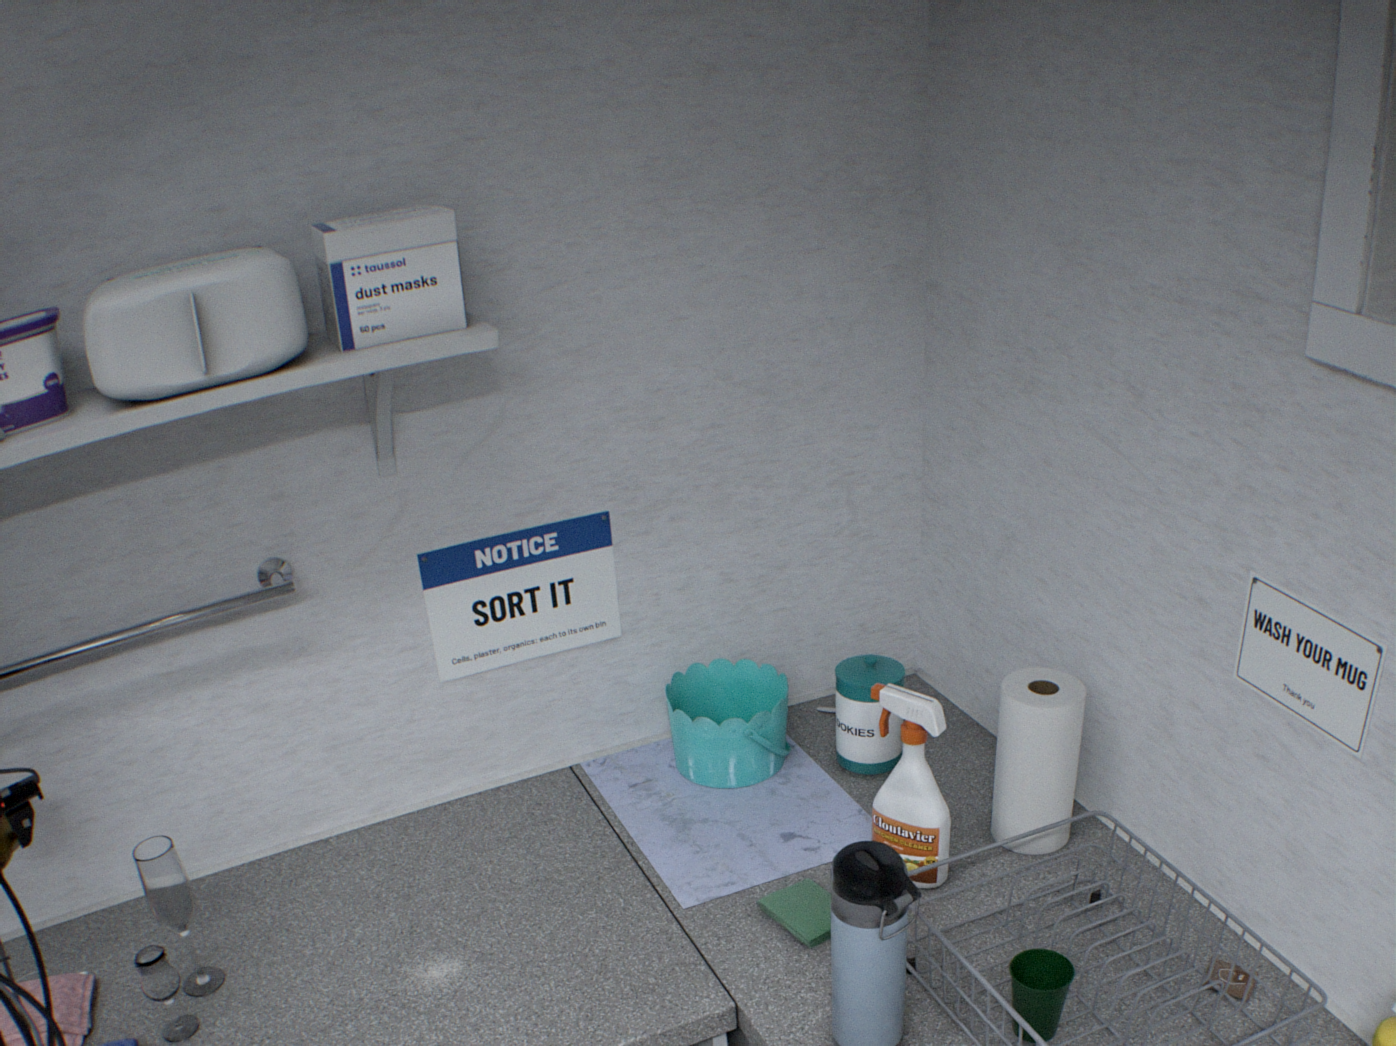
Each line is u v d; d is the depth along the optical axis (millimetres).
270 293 1155
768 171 1530
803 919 1584
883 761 1865
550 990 1506
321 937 1592
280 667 1611
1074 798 1821
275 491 1475
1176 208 1252
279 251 1306
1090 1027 1442
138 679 1516
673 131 1441
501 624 1738
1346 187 1030
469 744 1823
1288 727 1393
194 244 1250
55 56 1039
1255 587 1364
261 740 1655
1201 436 1359
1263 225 1154
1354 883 1371
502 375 1535
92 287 1217
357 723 1715
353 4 1169
